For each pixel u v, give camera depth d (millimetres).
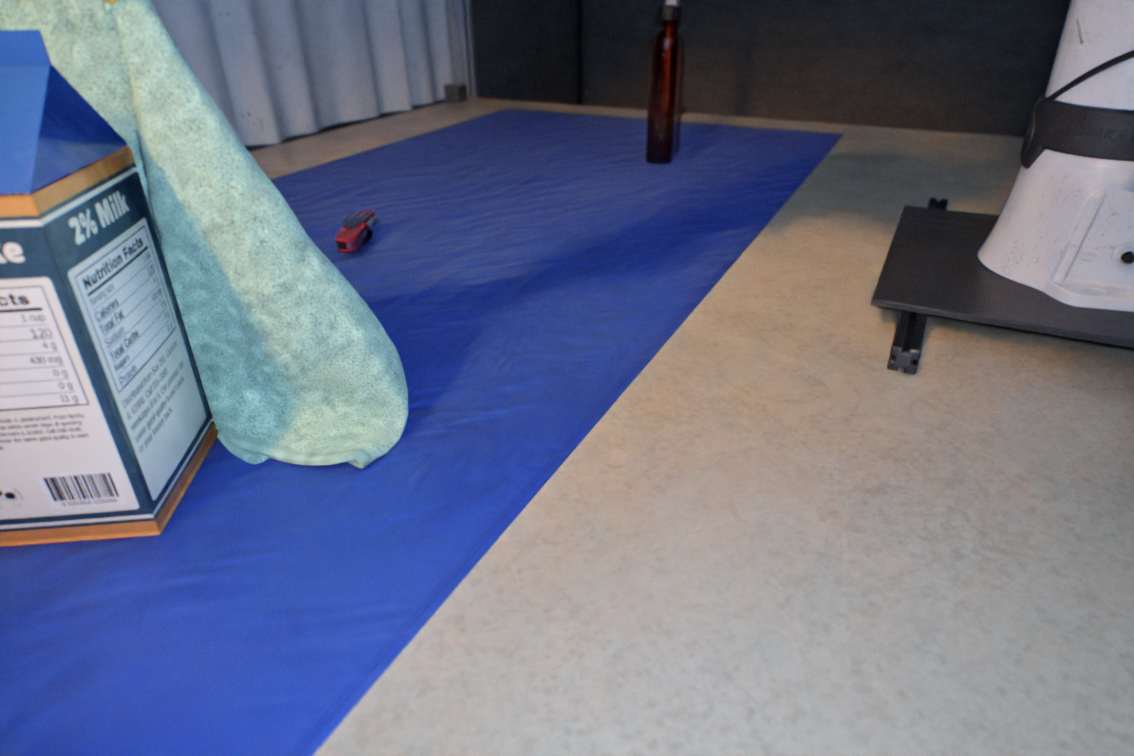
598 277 702
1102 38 530
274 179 1045
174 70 338
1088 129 549
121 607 342
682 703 296
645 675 308
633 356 558
